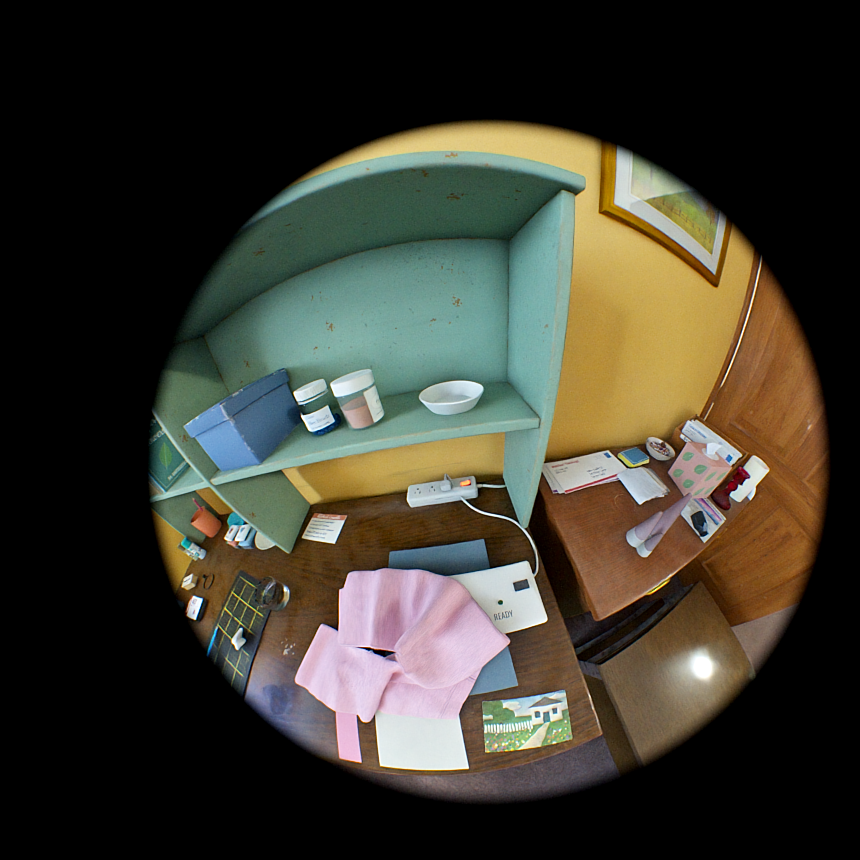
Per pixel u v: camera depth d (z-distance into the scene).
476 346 0.297
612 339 0.354
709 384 0.498
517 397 0.286
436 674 0.164
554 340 0.169
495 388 0.318
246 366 0.183
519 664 0.214
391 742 0.100
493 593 0.256
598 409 0.485
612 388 0.446
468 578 0.274
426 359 0.294
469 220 0.130
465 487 0.471
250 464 0.174
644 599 0.779
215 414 0.109
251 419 0.160
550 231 0.107
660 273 0.241
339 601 0.268
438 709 0.143
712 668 0.210
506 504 0.467
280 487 0.340
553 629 0.254
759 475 0.273
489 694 0.178
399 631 0.202
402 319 0.241
